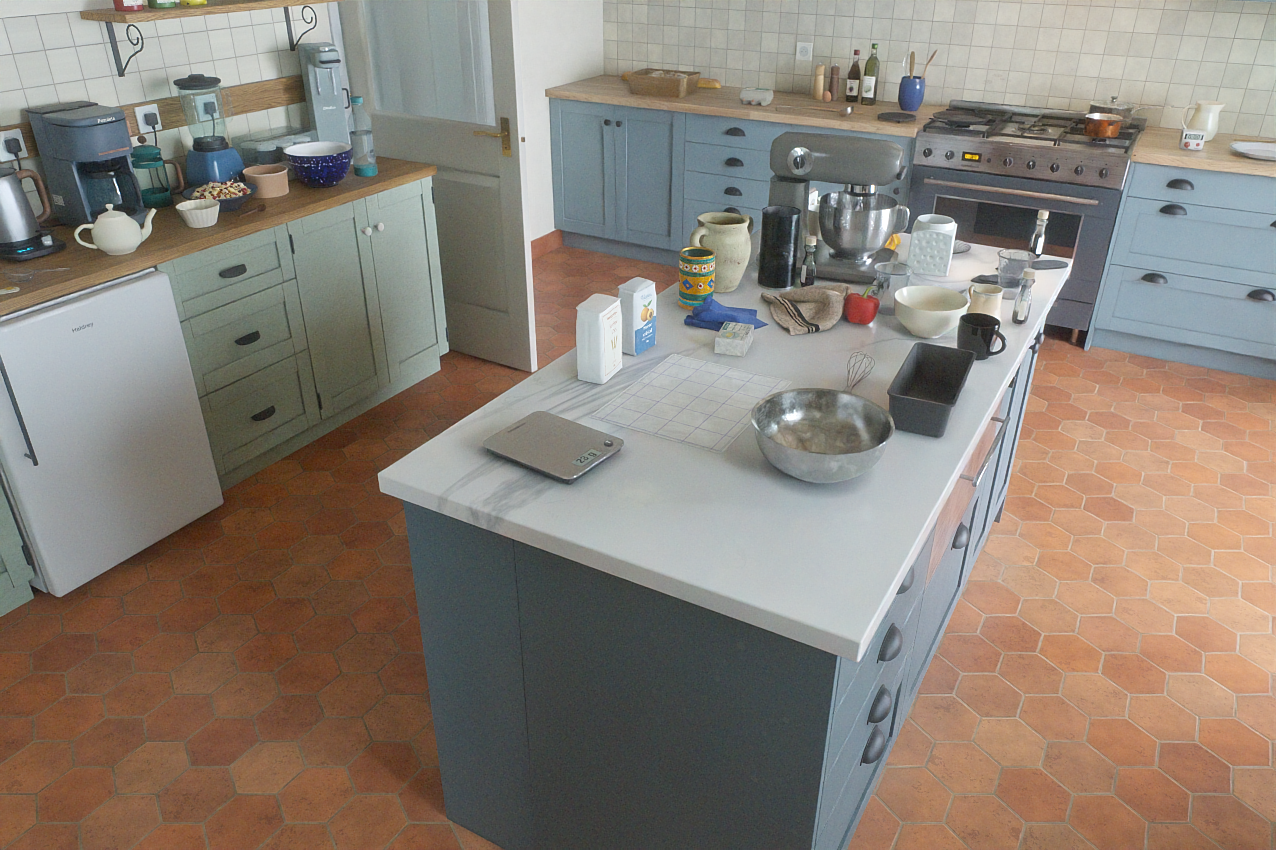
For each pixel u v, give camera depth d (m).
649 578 1.491
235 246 3.086
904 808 2.195
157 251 2.841
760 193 4.919
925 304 2.342
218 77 3.518
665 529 1.573
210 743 2.358
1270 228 3.880
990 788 2.245
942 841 2.118
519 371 4.229
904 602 1.814
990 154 4.269
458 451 1.794
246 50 3.592
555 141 5.406
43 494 2.659
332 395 3.635
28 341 2.521
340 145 3.544
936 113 4.492
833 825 1.780
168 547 3.072
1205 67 4.241
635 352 2.167
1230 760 2.321
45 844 2.105
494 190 3.895
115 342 2.735
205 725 2.410
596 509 1.624
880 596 1.423
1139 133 4.396
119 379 2.773
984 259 2.769
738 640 1.479
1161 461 3.563
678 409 1.943
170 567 2.980
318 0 3.541
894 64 4.883
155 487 2.967
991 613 2.798
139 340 2.798
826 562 1.496
